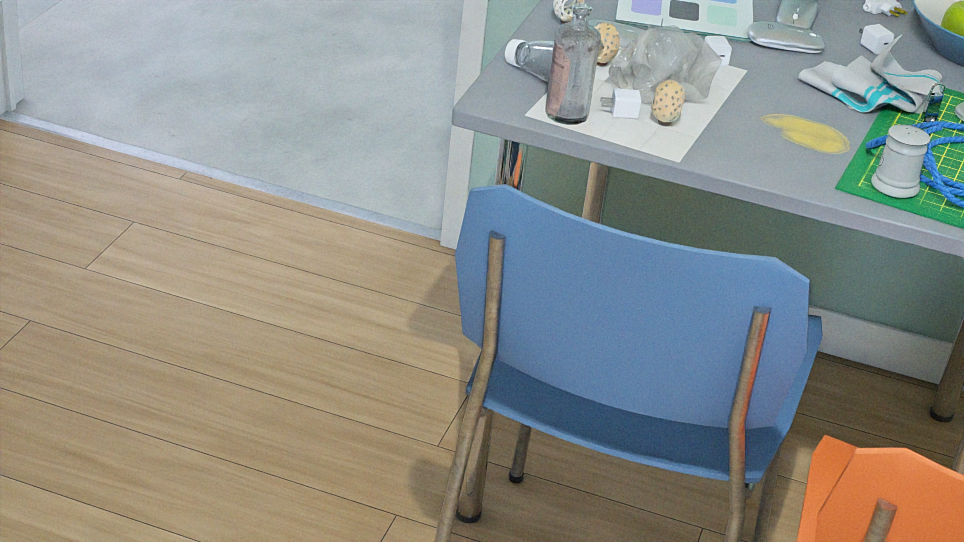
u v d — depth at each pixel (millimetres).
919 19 2375
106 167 3201
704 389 1767
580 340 1778
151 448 2520
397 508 2460
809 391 2809
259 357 2739
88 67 3542
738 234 2853
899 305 2817
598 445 1914
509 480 2538
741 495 1868
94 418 2566
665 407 1800
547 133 1978
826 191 1923
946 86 2195
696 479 2584
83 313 2794
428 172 3306
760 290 1654
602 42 2152
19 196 3083
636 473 2582
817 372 2857
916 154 1886
